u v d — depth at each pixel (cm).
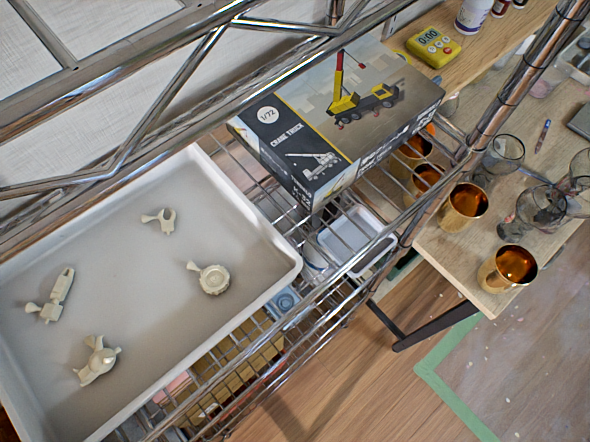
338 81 45.0
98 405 35.4
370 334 150.0
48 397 35.5
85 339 36.8
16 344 37.5
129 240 42.3
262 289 40.3
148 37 7.0
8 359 36.5
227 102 9.9
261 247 42.3
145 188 44.9
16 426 31.6
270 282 40.6
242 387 126.1
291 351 68.6
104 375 36.5
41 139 40.8
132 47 6.9
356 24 11.2
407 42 70.6
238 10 7.8
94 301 39.4
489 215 88.7
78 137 43.7
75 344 37.6
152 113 8.4
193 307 39.4
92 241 42.2
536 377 144.5
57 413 35.0
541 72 37.6
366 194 90.4
